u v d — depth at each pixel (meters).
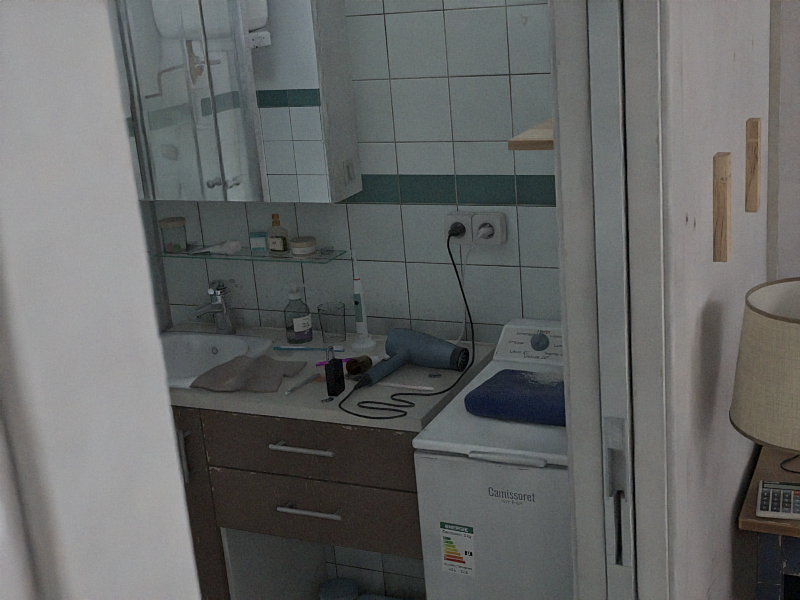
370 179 2.736
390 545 2.470
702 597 1.852
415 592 3.067
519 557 2.131
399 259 2.771
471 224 2.617
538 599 2.142
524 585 2.146
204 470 2.632
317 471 2.492
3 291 0.387
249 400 2.516
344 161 2.650
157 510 0.469
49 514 0.413
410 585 3.067
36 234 0.397
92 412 0.429
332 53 2.581
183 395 2.586
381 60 2.628
